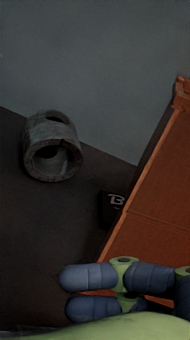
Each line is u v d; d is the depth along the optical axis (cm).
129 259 23.9
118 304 22.9
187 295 19.3
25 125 51.1
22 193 46.0
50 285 37.1
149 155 32.9
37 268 38.1
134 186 33.3
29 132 48.9
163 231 34.9
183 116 30.8
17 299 34.6
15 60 59.9
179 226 34.8
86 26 56.9
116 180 55.4
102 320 14.0
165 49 56.6
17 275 36.6
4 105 62.5
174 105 30.5
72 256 41.0
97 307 22.5
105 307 22.6
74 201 48.3
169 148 31.9
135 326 14.0
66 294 36.9
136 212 34.1
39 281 37.0
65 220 45.0
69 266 23.0
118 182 55.2
